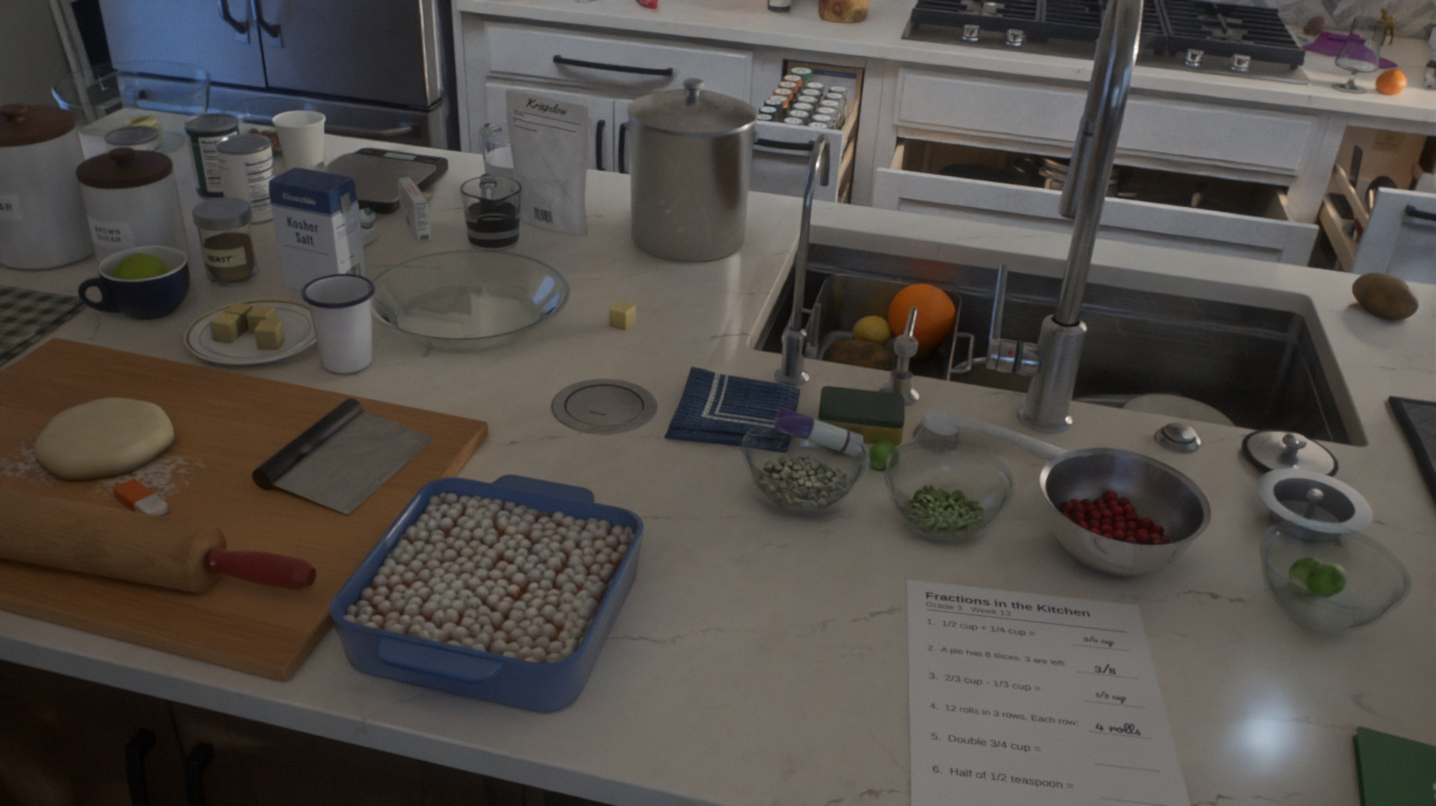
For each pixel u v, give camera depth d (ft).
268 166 5.752
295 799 3.646
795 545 3.899
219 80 10.315
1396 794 3.073
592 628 3.237
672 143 5.371
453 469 4.105
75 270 5.327
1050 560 3.893
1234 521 4.120
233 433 4.185
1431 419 4.706
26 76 11.110
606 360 4.861
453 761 3.176
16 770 3.947
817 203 6.378
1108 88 3.943
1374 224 7.682
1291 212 8.785
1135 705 3.352
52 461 3.881
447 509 3.732
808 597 3.685
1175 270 5.864
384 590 3.407
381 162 6.359
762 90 9.669
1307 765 3.196
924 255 6.086
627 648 3.460
